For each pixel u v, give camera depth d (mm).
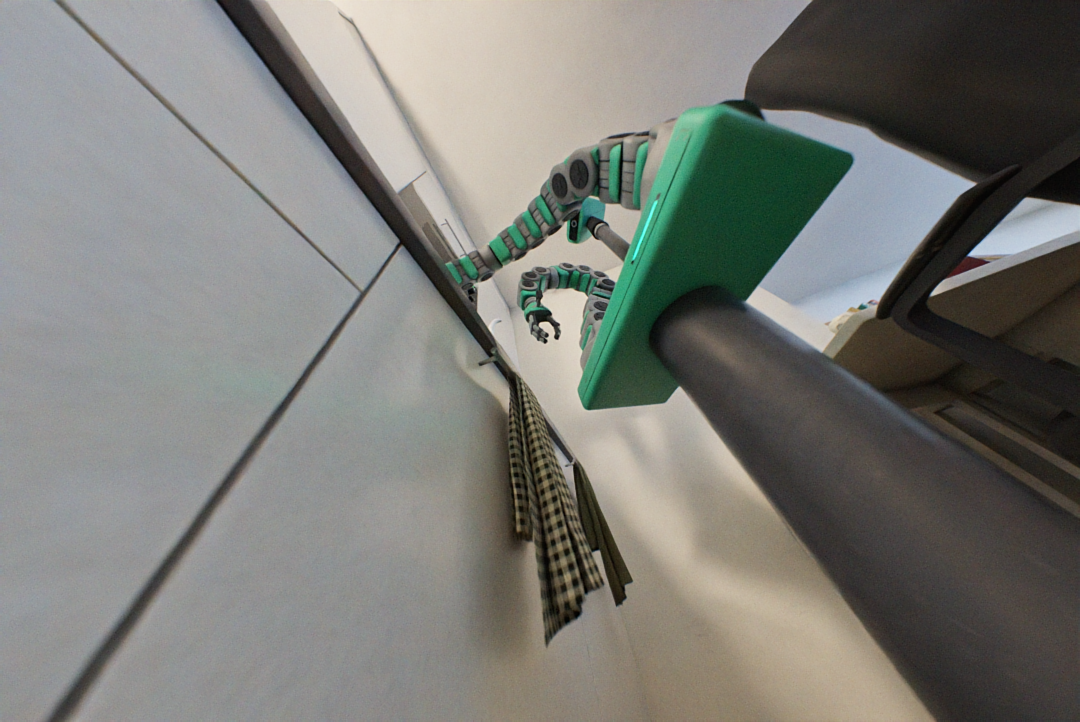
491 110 1467
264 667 96
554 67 1407
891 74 321
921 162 2365
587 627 466
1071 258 485
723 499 984
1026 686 141
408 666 145
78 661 67
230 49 184
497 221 1878
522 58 1357
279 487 120
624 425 1304
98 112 108
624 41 1400
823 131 1971
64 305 84
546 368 1746
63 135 97
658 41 1430
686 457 1121
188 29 160
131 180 110
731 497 981
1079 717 129
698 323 369
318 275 185
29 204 85
